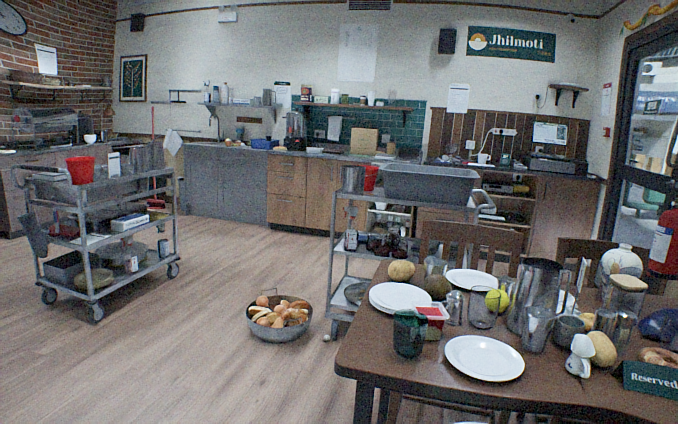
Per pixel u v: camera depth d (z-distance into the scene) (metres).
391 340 0.948
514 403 0.755
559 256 1.497
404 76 4.132
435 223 1.630
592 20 3.508
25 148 3.707
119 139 4.750
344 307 2.243
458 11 3.854
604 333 0.934
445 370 0.842
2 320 2.118
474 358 0.881
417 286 1.269
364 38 4.152
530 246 3.591
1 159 3.210
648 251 1.400
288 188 4.114
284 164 4.024
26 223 2.066
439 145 4.183
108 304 2.459
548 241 3.541
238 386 1.824
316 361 2.060
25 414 1.496
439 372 0.835
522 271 0.999
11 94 3.753
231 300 2.666
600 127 3.457
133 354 1.972
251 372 1.935
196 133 4.934
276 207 4.198
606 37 3.307
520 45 3.764
